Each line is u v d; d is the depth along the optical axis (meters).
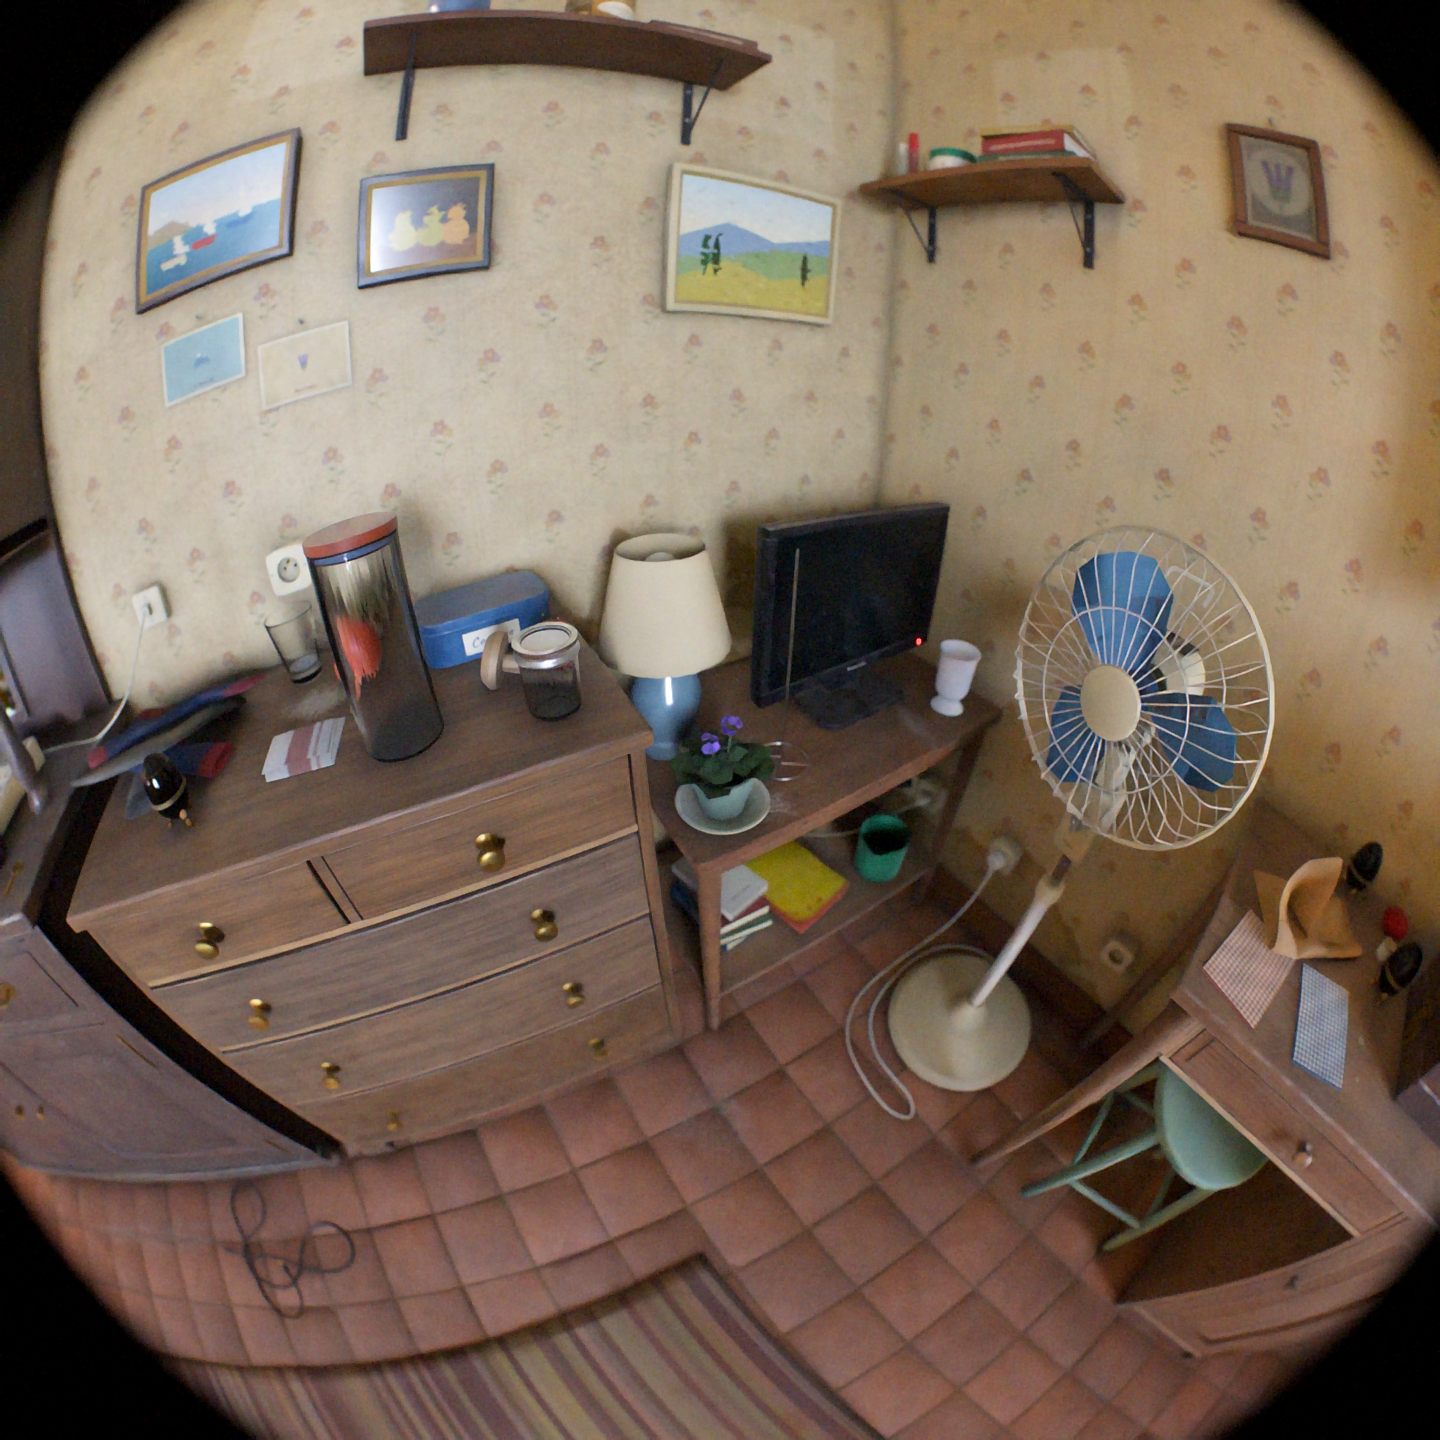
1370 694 0.400
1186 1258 0.361
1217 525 0.586
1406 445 0.256
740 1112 0.910
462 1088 0.716
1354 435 0.332
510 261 0.602
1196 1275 0.293
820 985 1.174
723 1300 0.560
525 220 0.576
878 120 0.711
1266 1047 0.282
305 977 0.459
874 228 0.861
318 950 0.458
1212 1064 0.344
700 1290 0.577
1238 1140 0.381
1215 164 0.307
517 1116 0.851
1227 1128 0.407
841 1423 0.314
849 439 1.104
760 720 0.991
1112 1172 0.672
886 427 1.125
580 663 0.685
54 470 0.273
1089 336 0.658
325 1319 0.311
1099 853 0.918
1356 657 0.416
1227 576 0.408
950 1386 0.352
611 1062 0.927
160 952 0.321
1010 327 0.778
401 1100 0.647
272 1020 0.447
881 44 0.587
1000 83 0.501
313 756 0.493
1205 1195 0.376
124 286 0.236
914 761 0.903
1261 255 0.337
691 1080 0.968
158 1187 0.326
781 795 0.830
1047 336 0.725
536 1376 0.368
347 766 0.493
